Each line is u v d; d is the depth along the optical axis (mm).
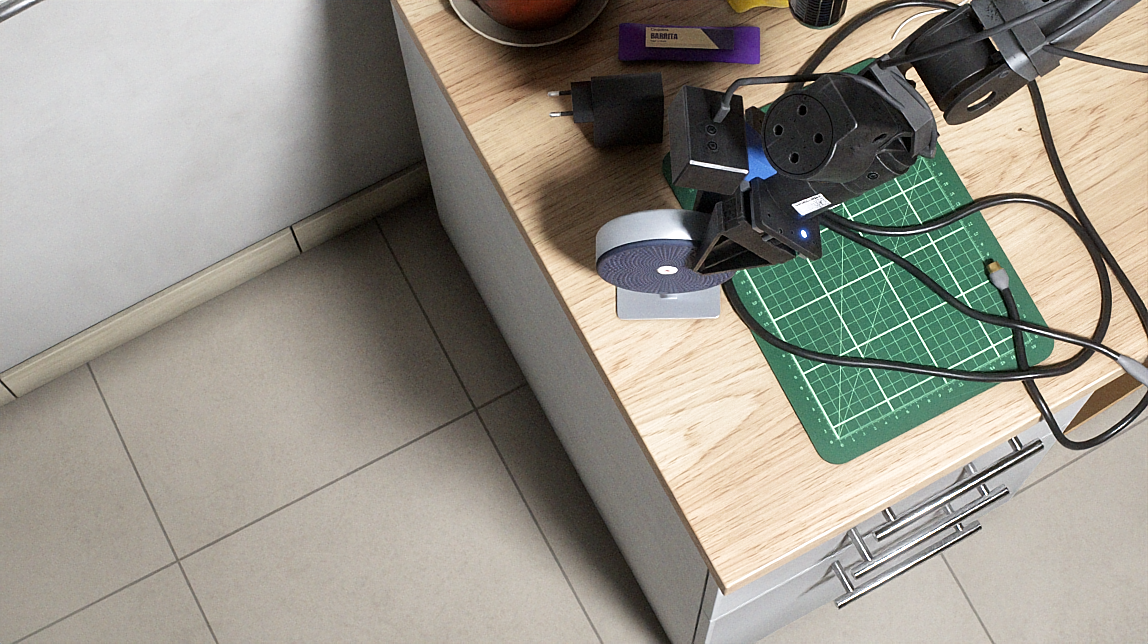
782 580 1832
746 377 1548
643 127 1579
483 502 2276
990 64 1293
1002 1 1281
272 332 2350
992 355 1548
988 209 1593
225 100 1977
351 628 2227
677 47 1628
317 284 2370
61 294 2166
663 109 1550
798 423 1534
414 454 2297
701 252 1447
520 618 2229
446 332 2347
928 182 1599
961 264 1574
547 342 1968
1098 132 1616
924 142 1334
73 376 2335
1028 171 1604
